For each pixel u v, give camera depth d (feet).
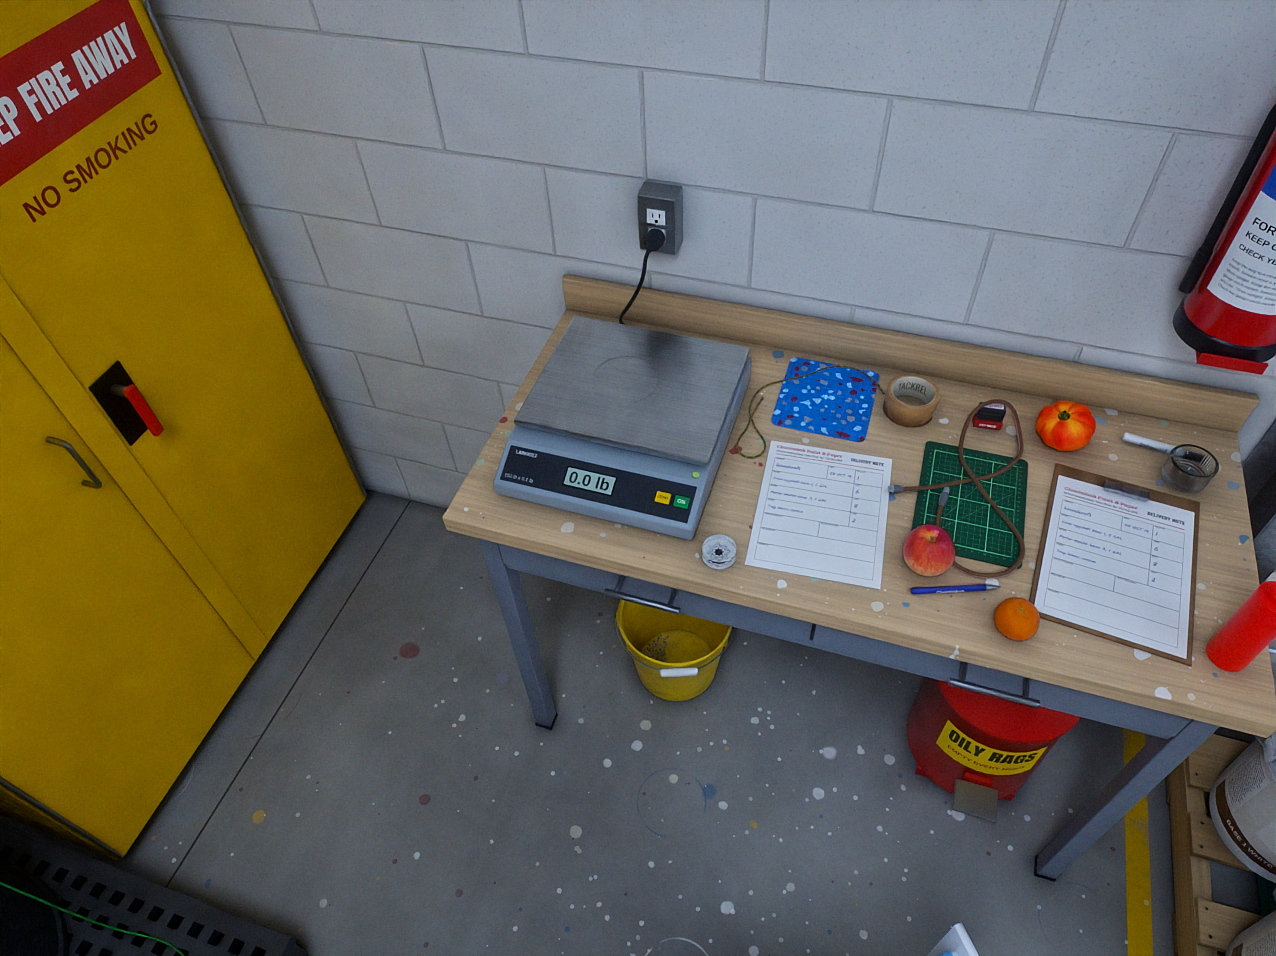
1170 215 4.381
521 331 6.498
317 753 7.128
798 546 4.697
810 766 6.908
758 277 5.461
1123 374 5.093
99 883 6.082
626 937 6.157
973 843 6.482
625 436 4.865
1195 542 4.609
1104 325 4.951
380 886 6.439
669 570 4.631
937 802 6.688
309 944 6.200
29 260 4.725
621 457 4.859
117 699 6.010
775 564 4.627
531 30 4.723
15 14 4.371
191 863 6.593
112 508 5.622
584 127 5.061
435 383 7.291
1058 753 6.900
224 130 5.947
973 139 4.412
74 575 5.449
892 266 5.102
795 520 4.812
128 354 5.485
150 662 6.237
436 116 5.325
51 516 5.200
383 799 6.861
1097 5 3.812
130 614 5.960
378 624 7.905
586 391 5.110
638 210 5.180
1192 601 4.379
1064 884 6.273
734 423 5.312
